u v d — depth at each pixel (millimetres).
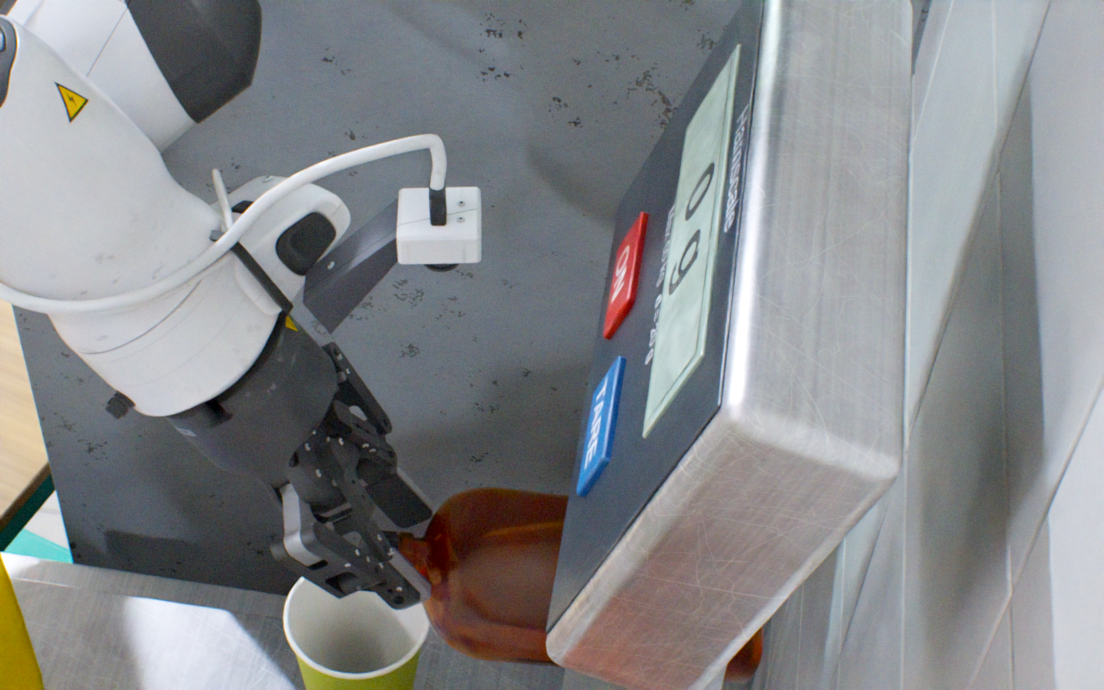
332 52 1148
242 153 1220
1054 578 518
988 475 636
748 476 517
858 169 580
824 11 624
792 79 595
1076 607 489
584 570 585
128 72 831
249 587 1605
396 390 1385
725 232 567
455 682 1276
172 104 850
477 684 1276
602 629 584
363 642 1226
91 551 1590
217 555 1574
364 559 884
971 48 815
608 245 1248
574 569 598
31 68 745
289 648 1286
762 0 629
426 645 1294
